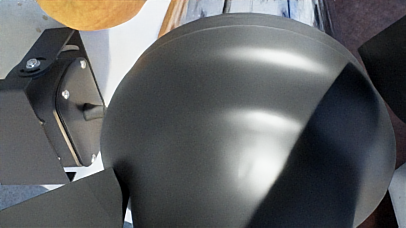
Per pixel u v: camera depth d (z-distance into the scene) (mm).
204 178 94
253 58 101
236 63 101
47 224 95
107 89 364
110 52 341
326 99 102
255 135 97
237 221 91
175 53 107
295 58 101
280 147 97
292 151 97
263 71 100
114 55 342
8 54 353
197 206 93
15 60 356
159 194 99
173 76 105
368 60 98
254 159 94
